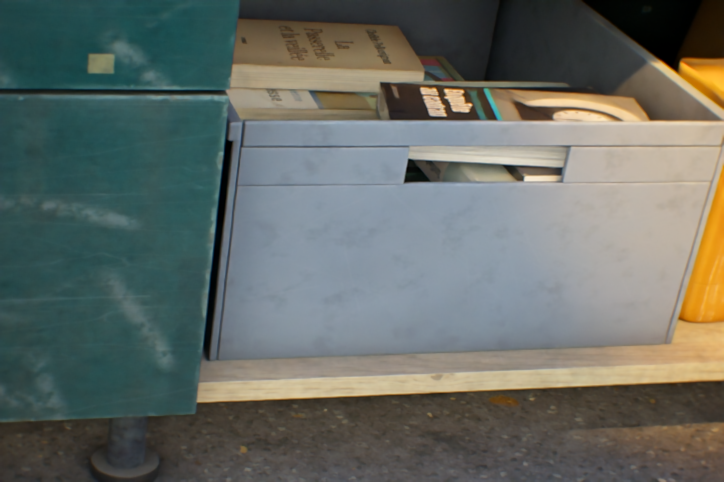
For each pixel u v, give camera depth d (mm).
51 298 955
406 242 1050
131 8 866
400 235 1046
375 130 998
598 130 1036
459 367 1091
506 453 1196
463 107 1115
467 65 1457
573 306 1111
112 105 895
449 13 1424
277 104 1247
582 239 1081
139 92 900
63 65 875
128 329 980
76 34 867
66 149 903
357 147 1002
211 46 889
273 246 1028
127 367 995
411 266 1061
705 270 1156
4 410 992
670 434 1243
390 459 1174
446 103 1119
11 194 911
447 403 1255
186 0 871
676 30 1640
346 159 1005
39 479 1107
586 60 1262
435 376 1082
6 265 936
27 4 851
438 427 1221
